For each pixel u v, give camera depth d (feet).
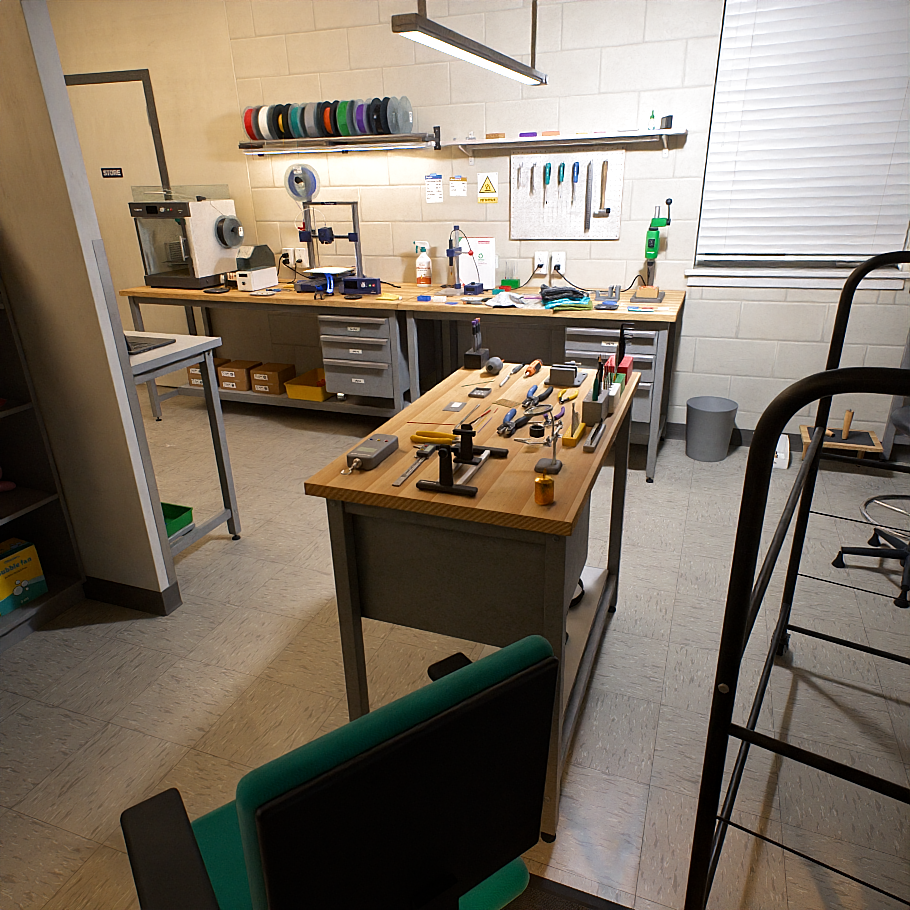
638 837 5.362
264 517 10.540
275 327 15.518
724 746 3.323
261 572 9.069
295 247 14.579
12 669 7.429
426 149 12.818
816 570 8.778
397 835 2.597
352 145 12.806
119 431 7.358
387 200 13.456
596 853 5.246
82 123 15.326
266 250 14.864
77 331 7.035
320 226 14.186
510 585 4.728
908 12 9.834
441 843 2.796
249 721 6.597
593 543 9.536
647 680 6.970
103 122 15.119
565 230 12.366
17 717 6.766
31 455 7.906
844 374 2.499
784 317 11.679
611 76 11.301
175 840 3.166
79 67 14.875
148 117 14.630
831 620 7.821
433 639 7.662
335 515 4.894
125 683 7.155
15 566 7.807
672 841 5.327
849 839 5.328
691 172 11.387
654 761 6.029
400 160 13.072
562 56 11.453
